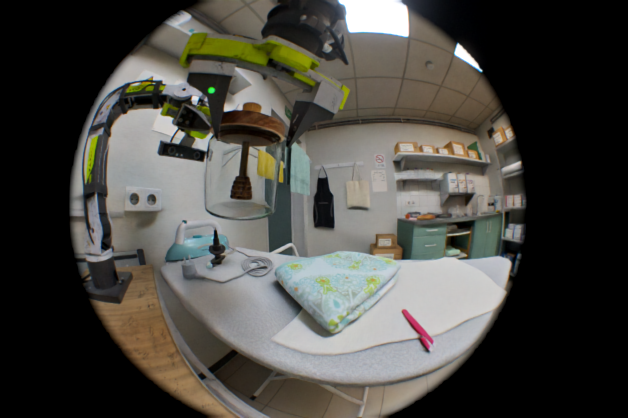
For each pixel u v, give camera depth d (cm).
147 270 19.9
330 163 189.4
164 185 36.7
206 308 14.6
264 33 5.5
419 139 134.8
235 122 10.8
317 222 190.3
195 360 19.5
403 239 126.4
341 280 19.0
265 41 5.0
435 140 122.3
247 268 32.0
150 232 30.3
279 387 27.8
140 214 26.8
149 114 23.2
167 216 38.1
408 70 60.9
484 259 9.8
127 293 7.8
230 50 5.1
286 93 131.3
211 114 8.5
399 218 144.3
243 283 25.0
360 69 84.1
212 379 18.1
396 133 149.8
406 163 146.2
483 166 69.4
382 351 6.9
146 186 29.2
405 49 36.3
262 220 100.1
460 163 100.9
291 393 23.4
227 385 20.8
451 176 97.6
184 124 14.2
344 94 12.7
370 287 15.3
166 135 34.0
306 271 22.5
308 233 199.9
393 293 17.3
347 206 175.3
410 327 8.5
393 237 129.2
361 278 18.2
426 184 133.4
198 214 52.6
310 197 200.1
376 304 15.9
